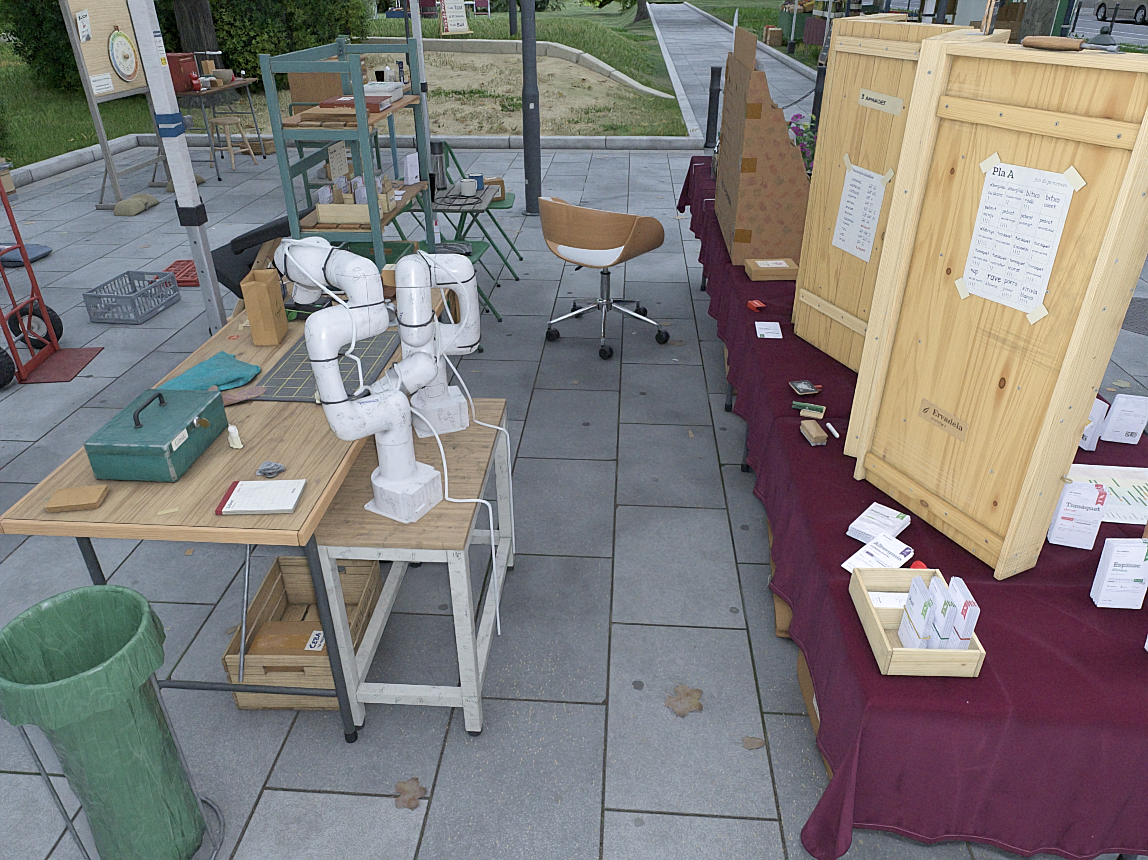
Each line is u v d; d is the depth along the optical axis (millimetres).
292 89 6016
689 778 1879
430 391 2056
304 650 2056
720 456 3133
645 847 1730
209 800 1826
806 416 1888
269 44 10143
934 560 1424
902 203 1461
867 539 1463
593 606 2393
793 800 1827
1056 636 1259
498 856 1715
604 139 8639
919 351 1449
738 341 2497
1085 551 1443
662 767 1905
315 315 1566
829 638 1364
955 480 1437
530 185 6208
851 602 1330
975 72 1231
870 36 1835
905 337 1472
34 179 7476
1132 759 1147
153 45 2065
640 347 4058
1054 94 1127
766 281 2726
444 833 1762
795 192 2737
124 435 1654
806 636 1524
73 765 1466
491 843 1741
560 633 2296
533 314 4465
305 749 1957
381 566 2563
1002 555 1356
